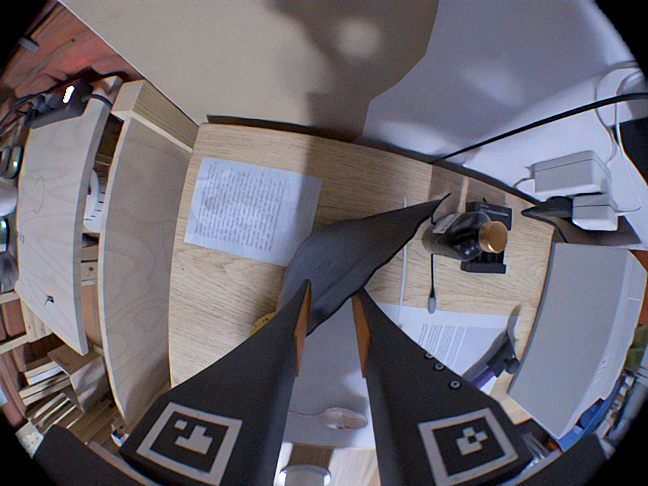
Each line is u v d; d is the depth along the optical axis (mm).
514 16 67
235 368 61
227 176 342
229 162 341
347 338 356
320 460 427
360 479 434
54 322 239
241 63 202
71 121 227
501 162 293
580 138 138
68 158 231
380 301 356
